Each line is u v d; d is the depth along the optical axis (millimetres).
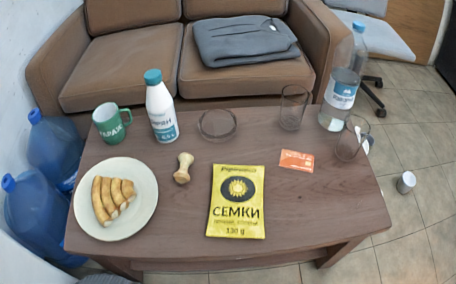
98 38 1149
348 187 614
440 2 1289
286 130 733
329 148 692
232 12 1153
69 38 957
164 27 1158
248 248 526
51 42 850
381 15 1285
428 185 1079
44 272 481
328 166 655
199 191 614
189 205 590
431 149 1232
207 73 920
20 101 801
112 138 679
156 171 648
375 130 1321
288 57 943
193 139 714
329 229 546
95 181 585
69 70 1000
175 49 1047
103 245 516
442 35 1590
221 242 535
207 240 537
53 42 856
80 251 499
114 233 524
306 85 955
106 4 1028
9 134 726
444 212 967
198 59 969
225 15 1181
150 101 602
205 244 531
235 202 559
